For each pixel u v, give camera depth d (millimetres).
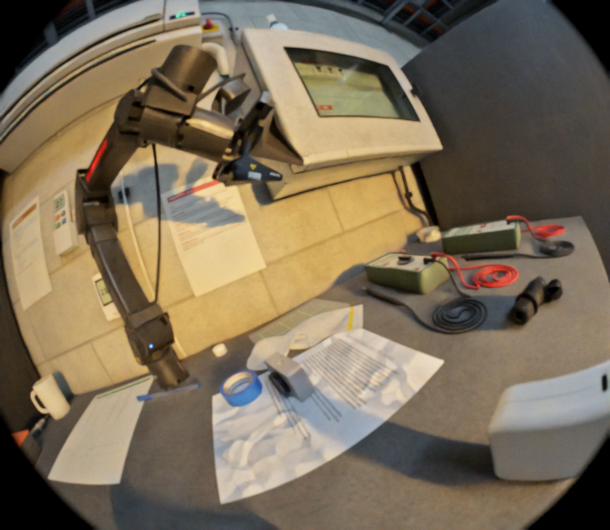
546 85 137
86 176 206
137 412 183
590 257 102
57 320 228
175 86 125
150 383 273
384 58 421
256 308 457
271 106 156
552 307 114
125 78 251
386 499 58
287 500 72
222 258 428
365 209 589
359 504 60
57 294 236
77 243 270
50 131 170
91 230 226
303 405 174
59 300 239
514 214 398
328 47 338
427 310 256
